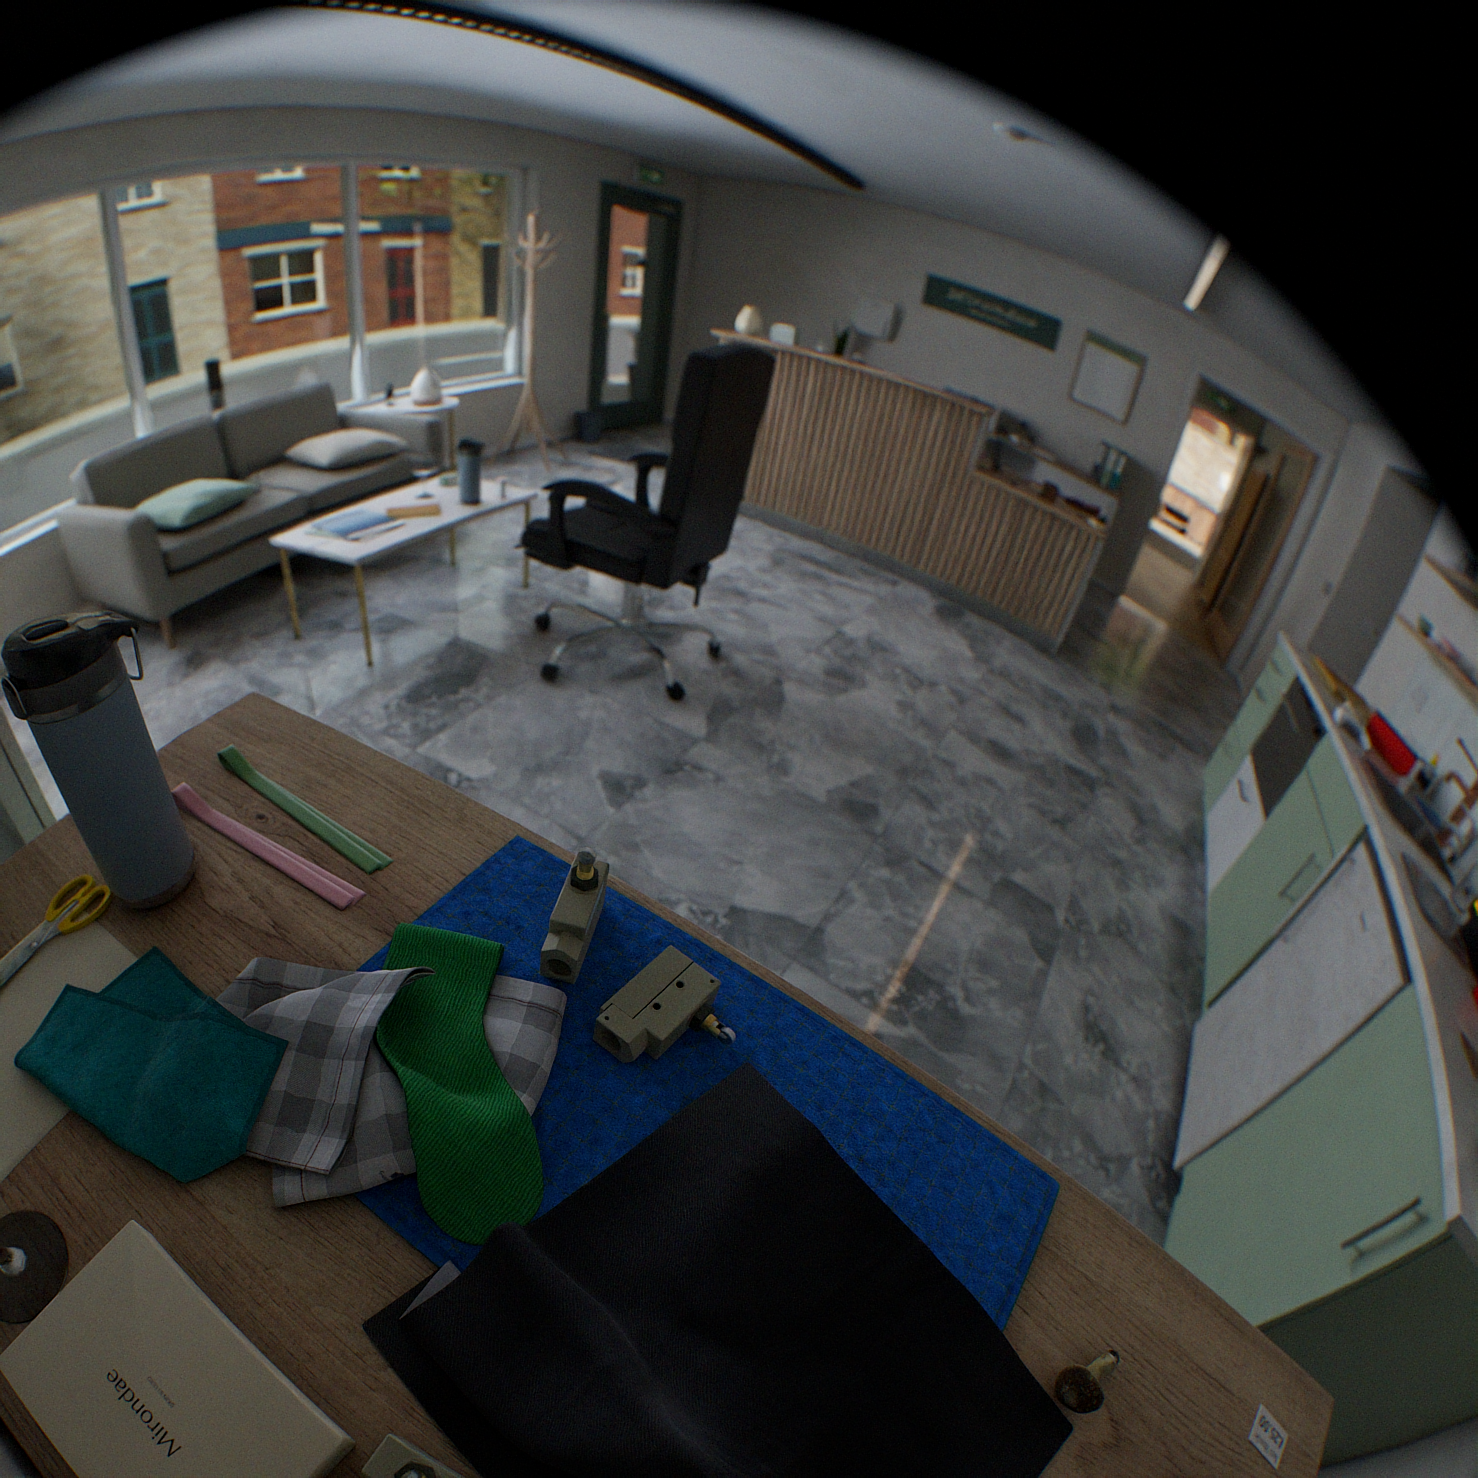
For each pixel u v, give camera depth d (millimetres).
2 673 2507
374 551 1994
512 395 3631
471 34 733
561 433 4158
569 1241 438
